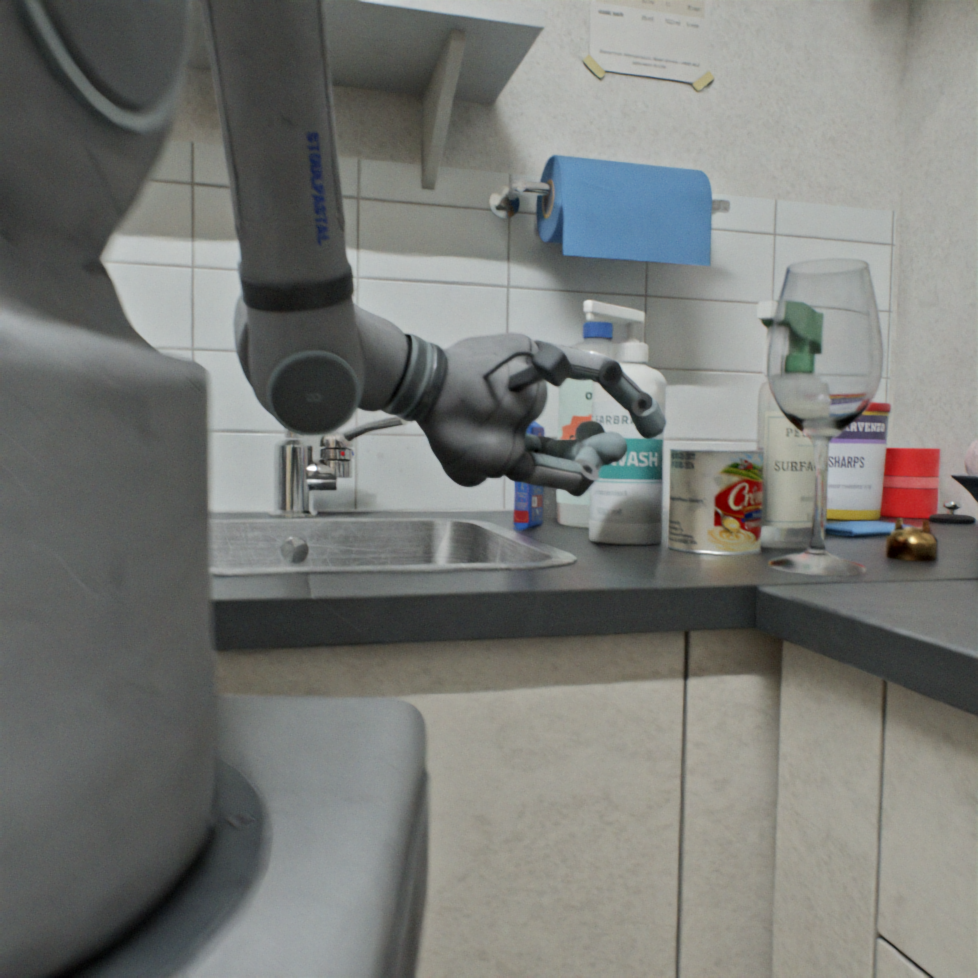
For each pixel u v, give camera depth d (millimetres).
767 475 767
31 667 120
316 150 430
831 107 1250
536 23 911
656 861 582
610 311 749
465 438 603
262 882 162
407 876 202
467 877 549
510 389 588
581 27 1149
